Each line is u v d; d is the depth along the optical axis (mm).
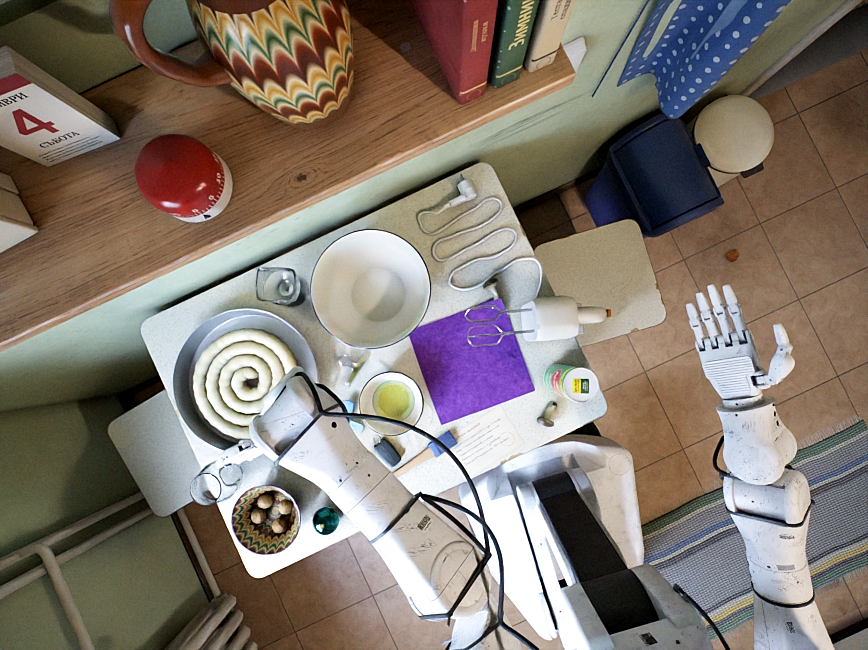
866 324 1760
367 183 927
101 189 430
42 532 1242
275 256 1088
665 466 1753
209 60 322
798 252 1773
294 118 381
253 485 1026
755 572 724
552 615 1507
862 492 1734
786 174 1783
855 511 1732
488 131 950
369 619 1750
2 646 1044
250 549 959
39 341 944
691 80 888
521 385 1022
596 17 717
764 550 702
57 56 392
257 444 590
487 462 1020
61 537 1227
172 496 1327
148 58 276
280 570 1760
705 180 1308
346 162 427
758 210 1780
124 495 1556
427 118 428
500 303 1014
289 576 1759
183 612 1569
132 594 1416
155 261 427
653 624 769
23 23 355
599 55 846
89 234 428
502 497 1384
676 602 784
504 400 1022
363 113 429
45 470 1330
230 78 330
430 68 429
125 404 1739
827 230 1774
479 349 1026
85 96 433
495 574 1408
